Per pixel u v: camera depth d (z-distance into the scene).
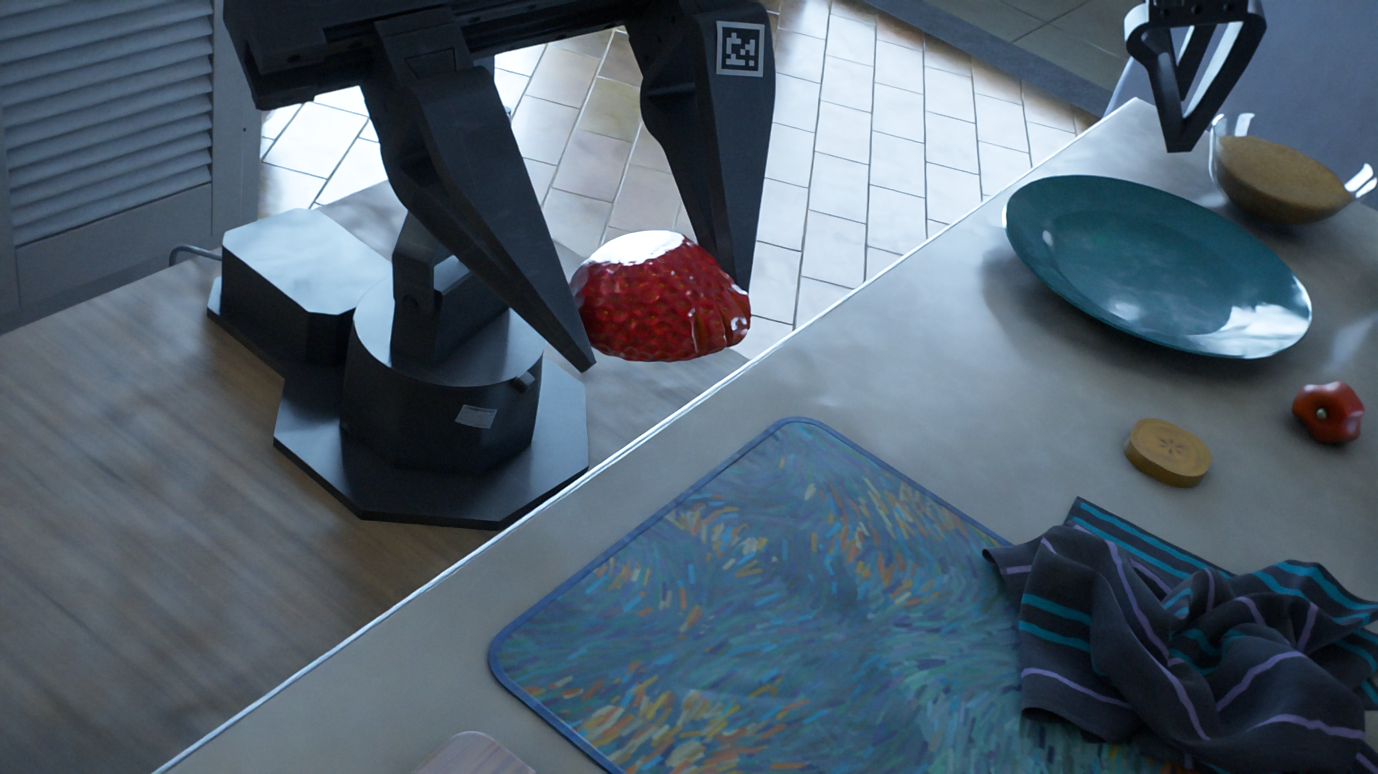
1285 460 0.815
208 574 0.829
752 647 0.613
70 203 1.644
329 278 0.982
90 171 1.648
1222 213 1.043
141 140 1.680
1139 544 0.726
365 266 1.002
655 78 0.393
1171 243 0.974
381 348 0.892
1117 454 0.784
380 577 0.855
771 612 0.631
